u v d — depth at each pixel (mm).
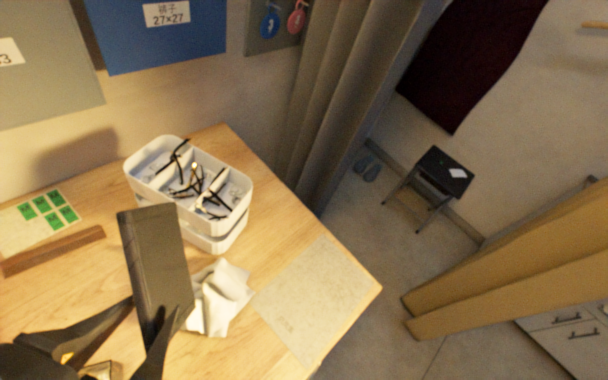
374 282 749
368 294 725
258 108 1037
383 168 2271
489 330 1688
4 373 120
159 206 291
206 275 596
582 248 792
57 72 497
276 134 1261
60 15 447
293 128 1164
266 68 917
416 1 731
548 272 821
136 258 241
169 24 571
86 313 552
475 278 1096
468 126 1742
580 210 761
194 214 555
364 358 1419
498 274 1016
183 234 662
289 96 1121
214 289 595
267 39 814
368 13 677
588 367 1497
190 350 561
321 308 674
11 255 574
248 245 718
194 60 714
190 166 682
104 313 230
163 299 266
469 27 1451
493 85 1511
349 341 1447
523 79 1451
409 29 720
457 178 1698
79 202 670
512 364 1602
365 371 1386
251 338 600
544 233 849
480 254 1131
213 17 625
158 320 253
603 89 1270
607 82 1251
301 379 581
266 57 882
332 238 794
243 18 727
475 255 1154
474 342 1619
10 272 555
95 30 491
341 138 1109
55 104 529
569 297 808
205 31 635
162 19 555
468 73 1553
